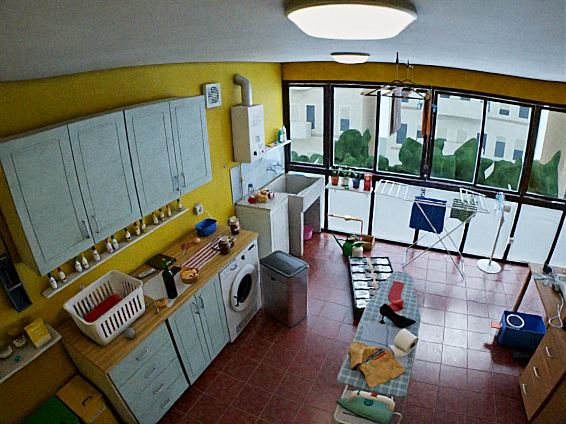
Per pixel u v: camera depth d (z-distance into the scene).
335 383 2.392
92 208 1.643
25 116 1.394
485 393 2.079
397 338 1.625
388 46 1.541
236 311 2.785
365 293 3.254
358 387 1.448
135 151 1.880
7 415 1.458
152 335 1.849
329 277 3.771
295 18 0.623
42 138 1.277
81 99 1.719
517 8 0.457
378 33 0.605
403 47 1.526
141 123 1.881
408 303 2.004
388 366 1.537
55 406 1.587
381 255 4.165
